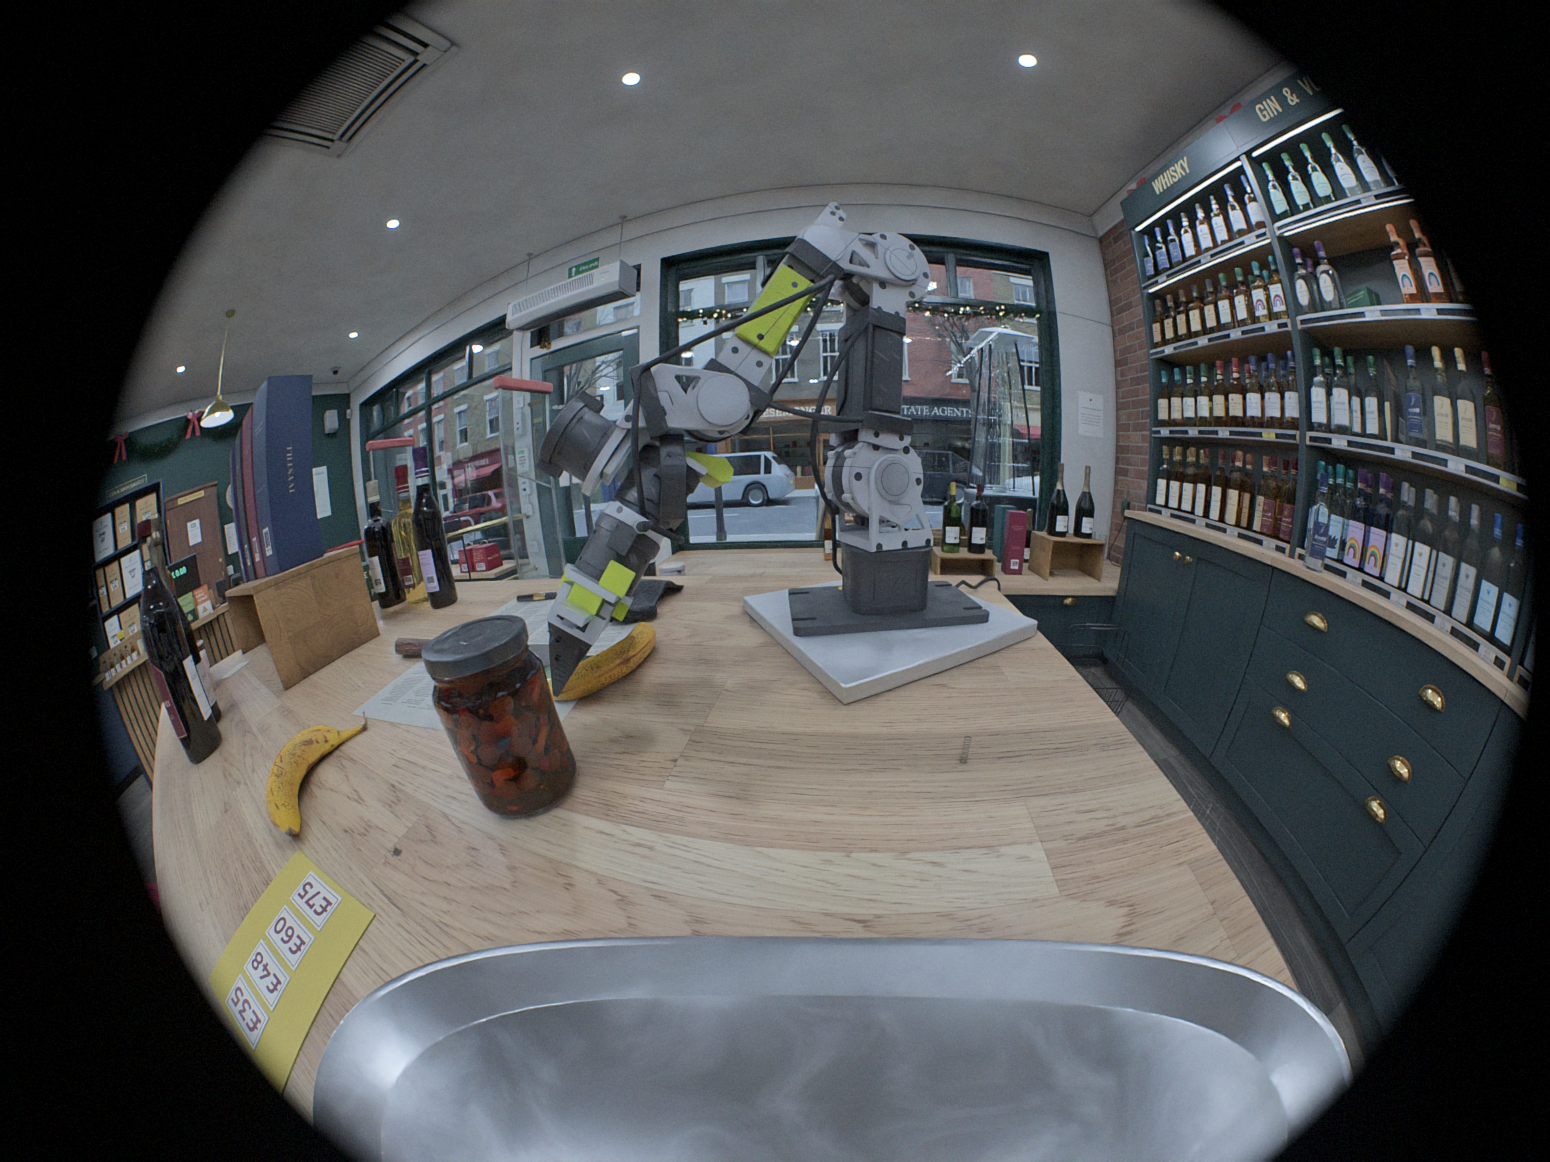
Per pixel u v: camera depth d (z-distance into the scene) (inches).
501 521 96.46
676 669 14.89
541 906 5.39
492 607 22.56
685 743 10.74
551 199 53.25
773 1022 3.89
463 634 7.23
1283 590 28.30
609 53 16.94
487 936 4.38
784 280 11.29
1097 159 37.77
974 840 7.24
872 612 16.67
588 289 74.89
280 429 8.48
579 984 3.89
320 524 94.35
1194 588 46.86
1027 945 4.24
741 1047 3.46
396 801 6.71
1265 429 30.12
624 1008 3.80
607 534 11.92
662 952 4.54
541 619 20.15
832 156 55.92
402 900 4.22
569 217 63.35
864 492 15.05
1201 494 47.66
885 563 16.04
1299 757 22.82
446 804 7.22
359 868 4.31
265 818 3.44
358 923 3.06
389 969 2.65
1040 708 11.48
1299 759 22.74
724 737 11.04
